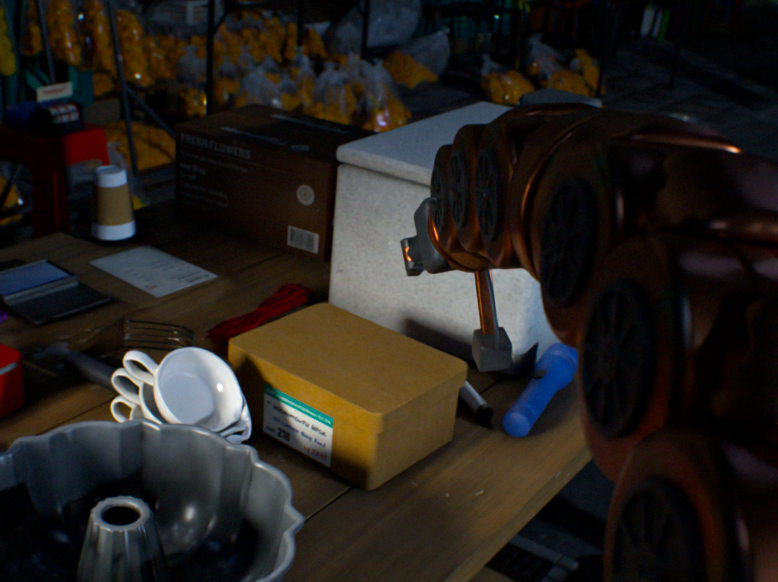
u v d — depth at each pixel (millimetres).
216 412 941
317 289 1361
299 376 951
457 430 1059
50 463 808
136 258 1401
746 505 238
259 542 811
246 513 814
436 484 965
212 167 1496
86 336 1179
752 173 328
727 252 295
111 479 843
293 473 961
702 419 276
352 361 988
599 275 332
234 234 1516
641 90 6805
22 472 794
